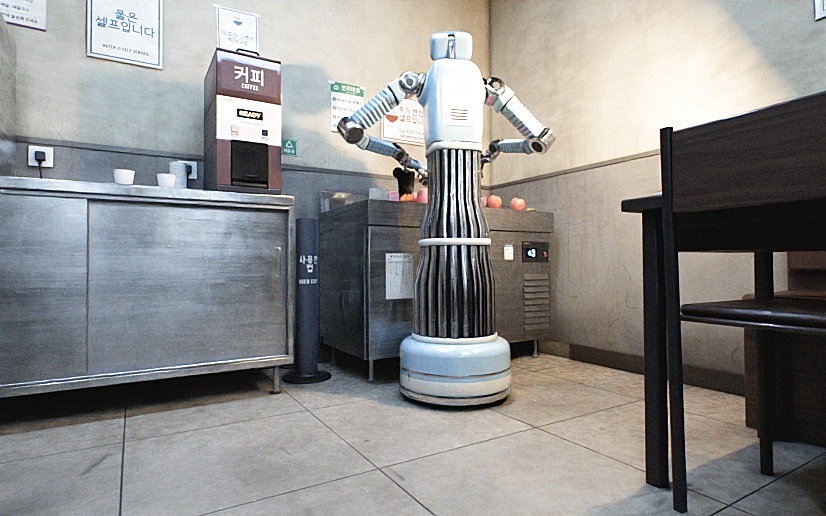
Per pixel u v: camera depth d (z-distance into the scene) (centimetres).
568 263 272.1
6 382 152.5
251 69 200.2
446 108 191.0
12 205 154.1
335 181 270.7
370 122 197.6
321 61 267.9
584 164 263.1
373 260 210.7
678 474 104.0
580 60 265.8
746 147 90.2
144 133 221.1
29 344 155.7
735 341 196.5
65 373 160.6
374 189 224.6
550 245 283.9
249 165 211.2
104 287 168.9
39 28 201.2
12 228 154.0
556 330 279.5
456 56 203.3
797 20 178.9
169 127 226.7
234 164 207.8
